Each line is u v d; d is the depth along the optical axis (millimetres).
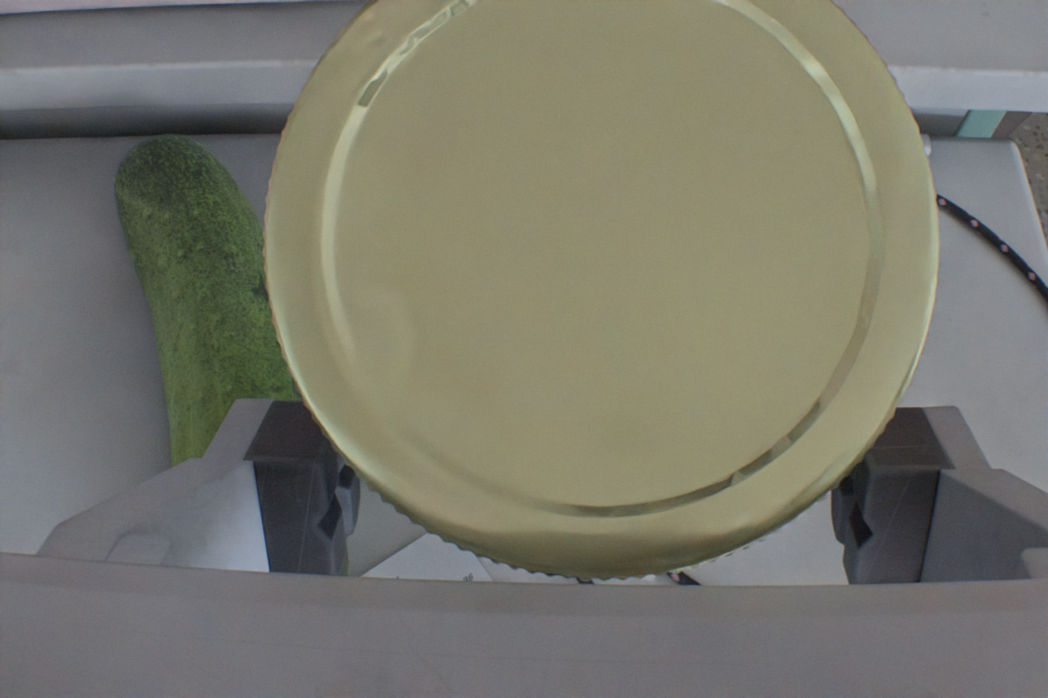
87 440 335
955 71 367
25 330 351
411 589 95
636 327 119
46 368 345
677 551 116
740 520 116
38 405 339
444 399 120
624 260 120
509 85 123
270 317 317
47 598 92
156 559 110
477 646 87
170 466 332
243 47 359
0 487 326
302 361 120
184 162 339
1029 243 381
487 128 123
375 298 121
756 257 119
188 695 82
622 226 121
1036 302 370
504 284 121
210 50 358
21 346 349
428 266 121
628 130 122
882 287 117
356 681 84
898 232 118
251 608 91
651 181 121
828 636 86
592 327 120
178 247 323
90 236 369
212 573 97
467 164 122
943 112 411
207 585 95
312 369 120
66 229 370
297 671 85
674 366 119
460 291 121
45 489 326
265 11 366
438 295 121
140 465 332
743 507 116
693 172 121
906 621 87
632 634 88
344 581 96
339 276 122
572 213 121
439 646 87
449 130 123
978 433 346
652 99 122
